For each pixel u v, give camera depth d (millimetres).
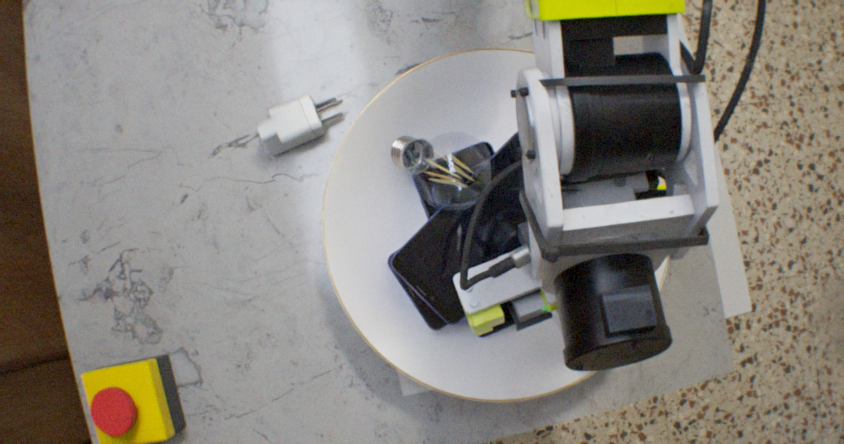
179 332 606
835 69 1472
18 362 751
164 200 610
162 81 614
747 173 1463
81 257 608
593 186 349
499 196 551
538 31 308
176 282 607
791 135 1466
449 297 547
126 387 550
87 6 617
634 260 344
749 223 1459
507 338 588
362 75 613
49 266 891
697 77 282
